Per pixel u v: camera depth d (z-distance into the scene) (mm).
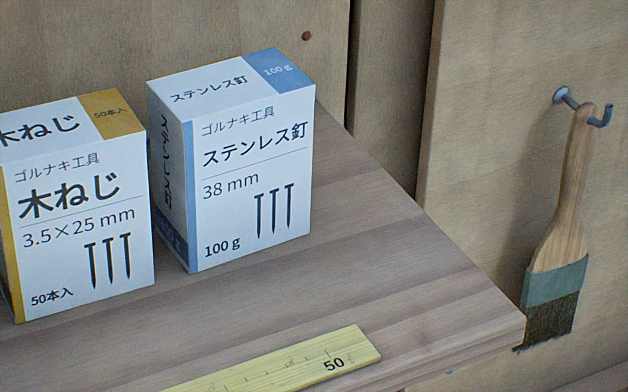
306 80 572
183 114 546
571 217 819
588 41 779
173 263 602
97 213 548
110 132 533
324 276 597
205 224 582
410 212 640
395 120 779
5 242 534
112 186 544
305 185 603
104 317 569
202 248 590
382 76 753
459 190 800
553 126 809
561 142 822
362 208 642
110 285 576
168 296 582
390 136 785
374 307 580
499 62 751
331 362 545
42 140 526
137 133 534
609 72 806
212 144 557
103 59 651
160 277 593
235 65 581
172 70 676
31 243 541
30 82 638
